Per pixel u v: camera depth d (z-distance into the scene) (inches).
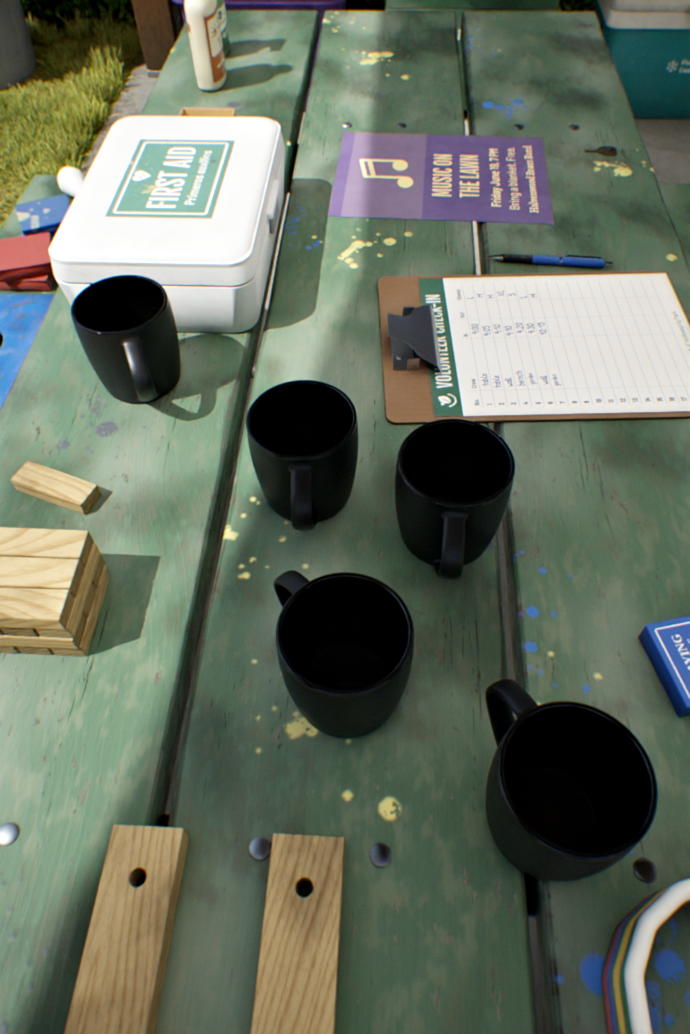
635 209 35.81
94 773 19.81
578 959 17.05
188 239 28.36
